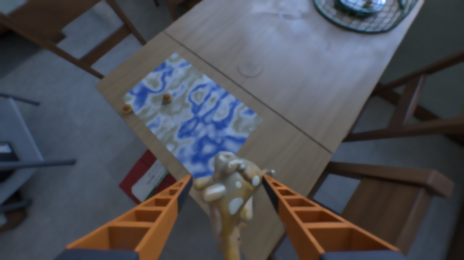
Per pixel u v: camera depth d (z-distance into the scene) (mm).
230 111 372
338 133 337
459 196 874
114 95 412
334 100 366
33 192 1041
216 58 435
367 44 421
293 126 350
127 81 426
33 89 1377
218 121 365
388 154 988
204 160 334
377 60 400
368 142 1024
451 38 674
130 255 51
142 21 1613
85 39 1573
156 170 615
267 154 331
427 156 967
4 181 885
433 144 990
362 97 365
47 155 1134
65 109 1273
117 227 66
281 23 470
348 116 350
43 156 1133
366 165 289
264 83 395
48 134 1198
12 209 922
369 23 450
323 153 324
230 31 470
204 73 419
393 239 178
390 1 480
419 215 179
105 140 1148
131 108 384
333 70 397
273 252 345
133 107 394
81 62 604
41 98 1333
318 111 359
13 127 1018
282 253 839
